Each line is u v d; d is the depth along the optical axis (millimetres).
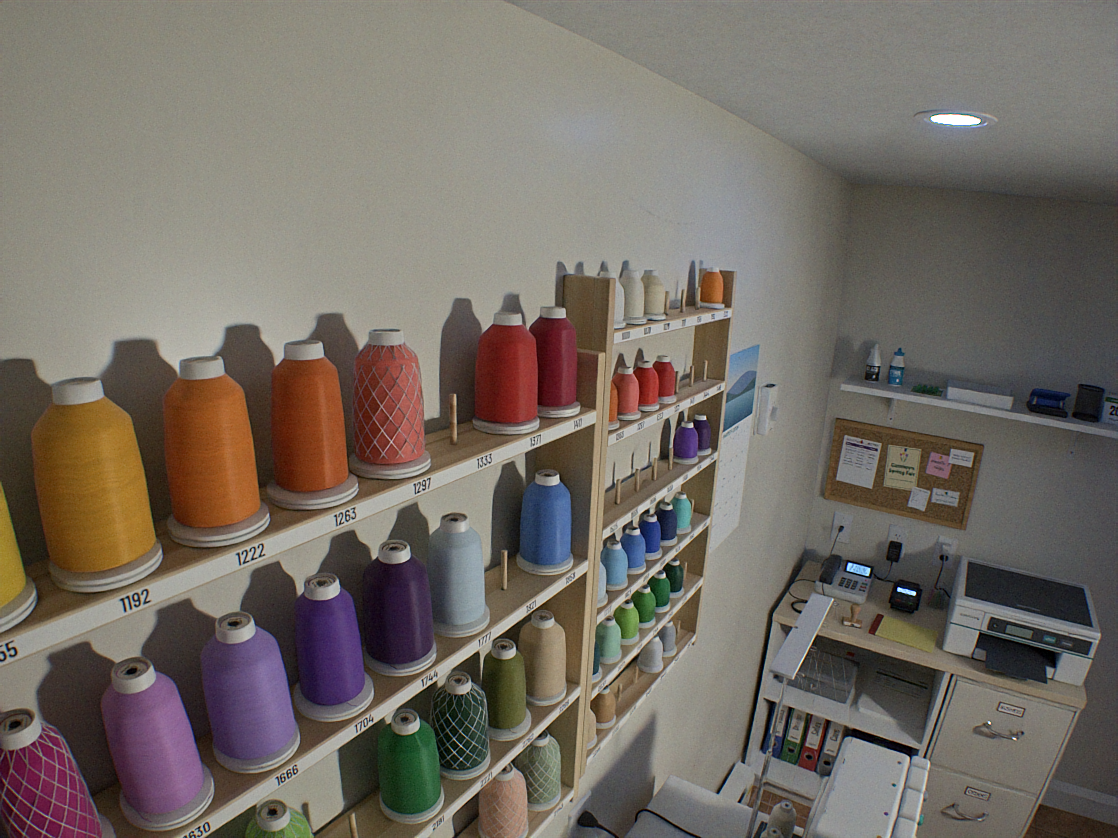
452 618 605
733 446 1409
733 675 1863
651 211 915
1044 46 535
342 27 455
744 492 1566
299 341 447
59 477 302
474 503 700
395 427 493
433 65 537
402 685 536
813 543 2419
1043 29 493
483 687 717
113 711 351
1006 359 1924
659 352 1017
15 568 287
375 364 481
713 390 1067
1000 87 709
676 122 933
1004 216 1838
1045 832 1927
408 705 665
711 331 1104
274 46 414
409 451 505
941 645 1865
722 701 1819
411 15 505
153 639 420
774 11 572
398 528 610
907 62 677
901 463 2170
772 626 2089
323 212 479
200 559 364
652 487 965
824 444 2323
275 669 431
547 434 647
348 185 493
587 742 938
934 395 1945
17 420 328
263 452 475
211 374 372
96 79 325
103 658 390
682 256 1028
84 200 337
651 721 1324
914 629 1943
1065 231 1744
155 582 340
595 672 909
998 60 608
